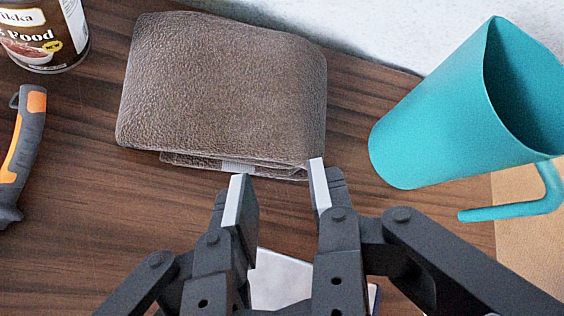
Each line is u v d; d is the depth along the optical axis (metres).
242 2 0.429
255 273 0.329
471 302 0.083
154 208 0.344
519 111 0.358
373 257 0.112
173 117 0.332
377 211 0.421
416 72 0.524
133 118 0.330
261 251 0.337
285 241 0.376
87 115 0.347
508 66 0.344
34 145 0.306
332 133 0.431
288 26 0.461
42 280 0.299
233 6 0.437
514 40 0.319
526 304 0.076
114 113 0.356
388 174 0.417
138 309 0.103
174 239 0.342
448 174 0.355
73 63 0.350
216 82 0.356
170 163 0.360
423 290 0.107
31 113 0.307
